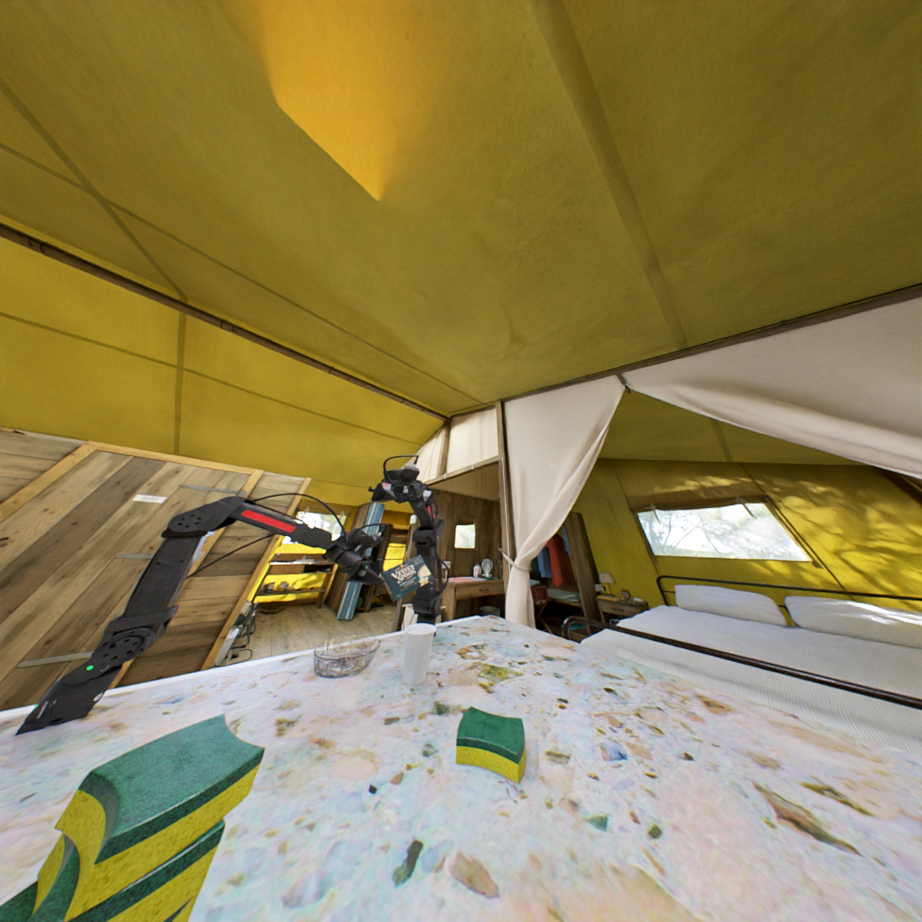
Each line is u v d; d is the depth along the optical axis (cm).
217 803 14.0
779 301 82.1
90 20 55.3
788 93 44.8
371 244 94.0
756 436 177.7
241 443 283.6
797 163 52.3
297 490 240.4
